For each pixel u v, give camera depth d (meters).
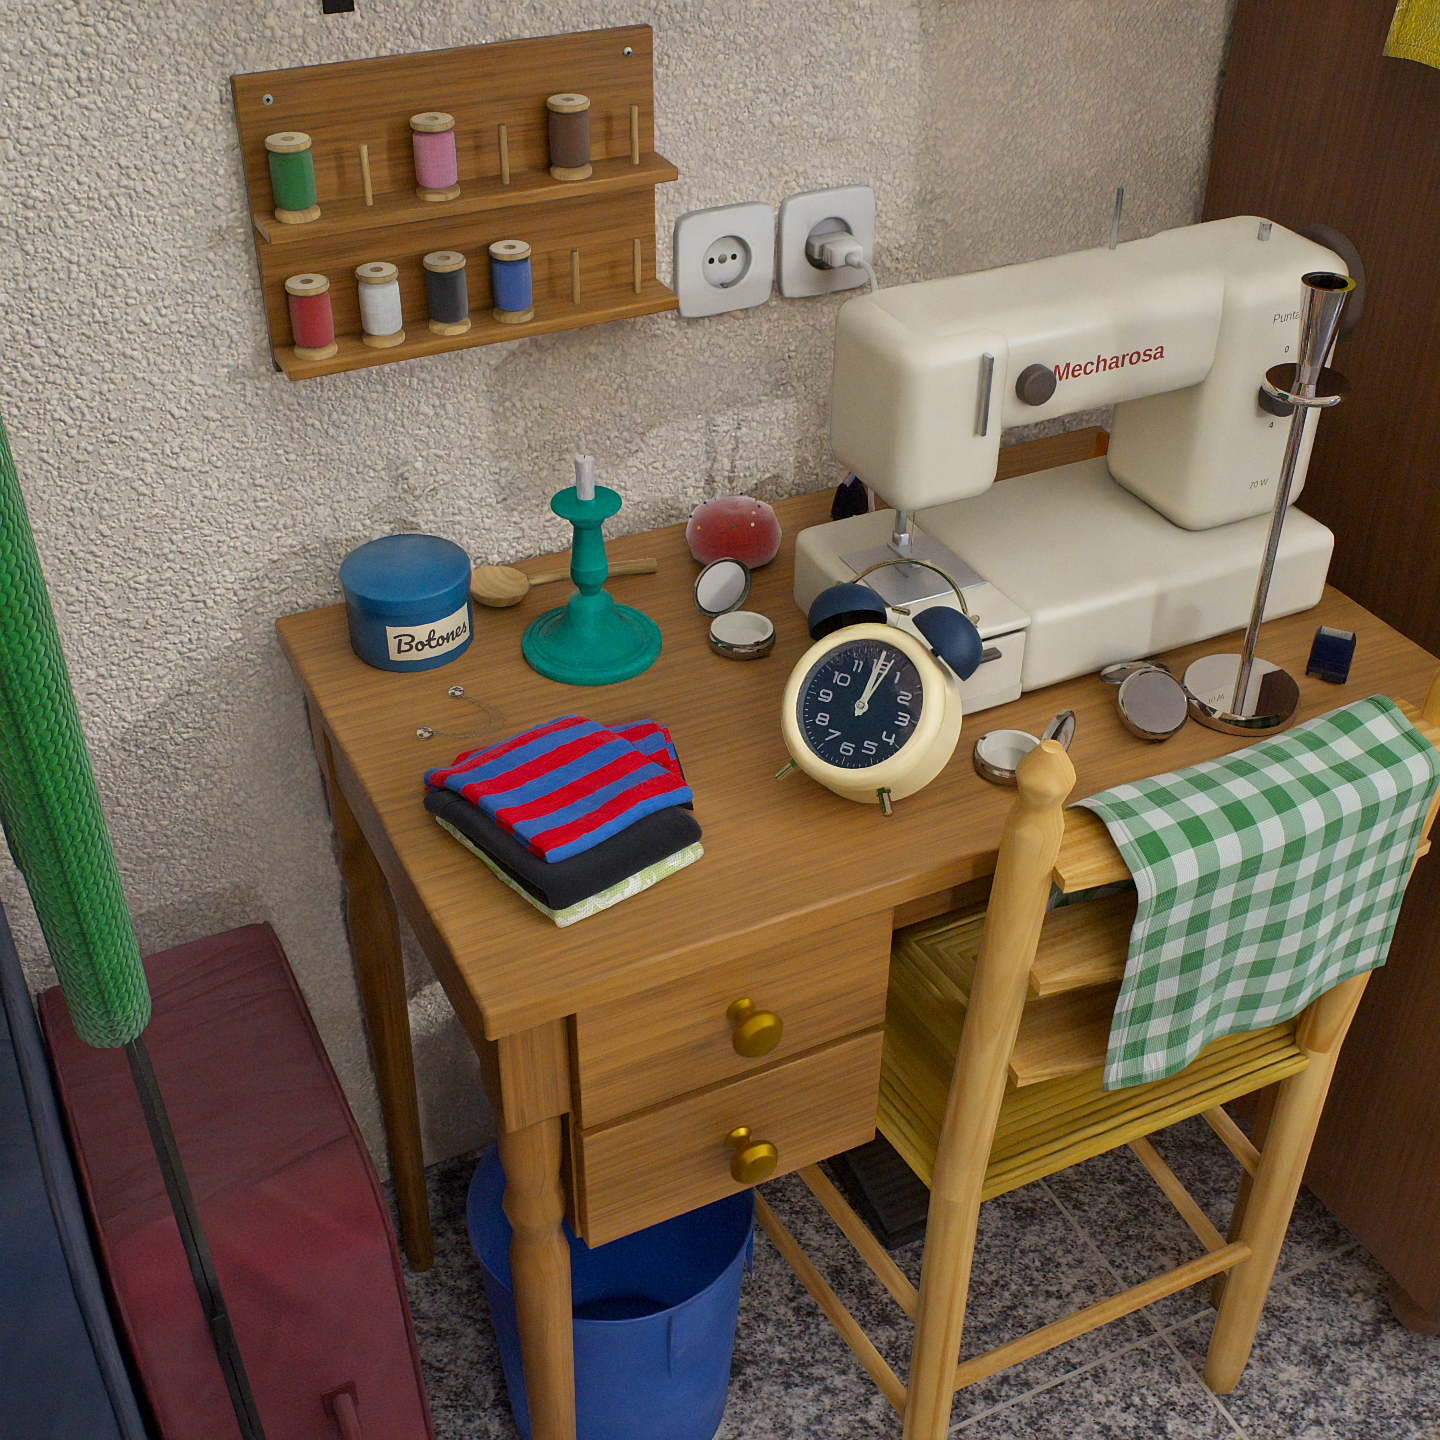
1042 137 1.434
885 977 1.169
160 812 1.409
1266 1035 1.398
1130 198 1.506
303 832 1.481
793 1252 1.595
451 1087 1.722
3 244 1.131
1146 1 1.409
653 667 1.289
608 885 1.066
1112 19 1.404
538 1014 1.026
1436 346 1.328
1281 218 1.439
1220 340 1.206
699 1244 1.638
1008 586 1.238
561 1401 1.292
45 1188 0.948
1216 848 1.067
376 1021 1.544
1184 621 1.277
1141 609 1.250
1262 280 1.192
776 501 1.489
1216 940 1.109
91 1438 1.007
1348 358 1.412
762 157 1.334
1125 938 1.140
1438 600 1.390
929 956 1.478
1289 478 1.148
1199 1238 1.622
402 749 1.209
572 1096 1.123
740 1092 1.166
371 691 1.264
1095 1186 1.842
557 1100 1.108
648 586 1.379
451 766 1.186
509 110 1.215
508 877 1.090
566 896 1.051
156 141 1.138
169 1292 1.130
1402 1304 1.678
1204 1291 1.738
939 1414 1.416
